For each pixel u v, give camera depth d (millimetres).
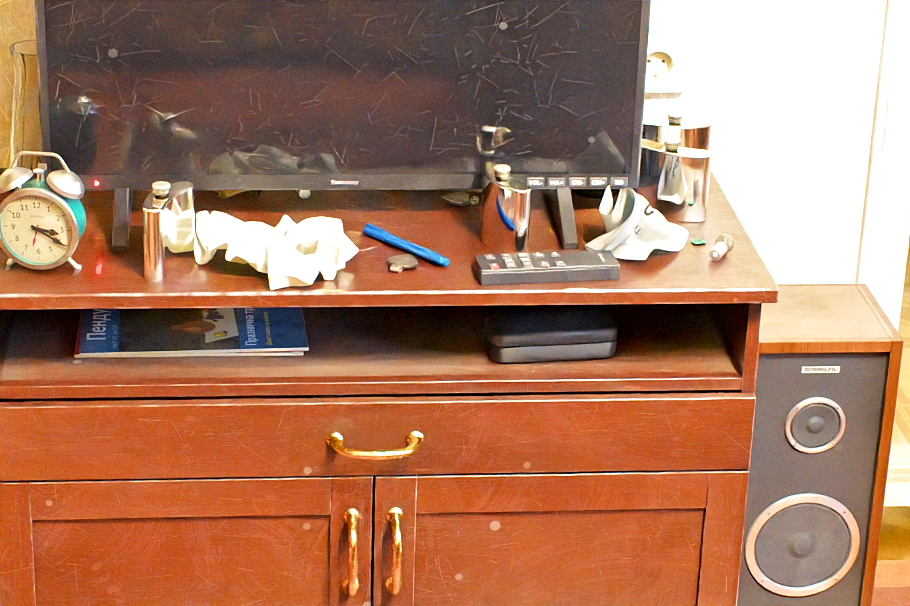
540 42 2684
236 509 2685
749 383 2702
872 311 2966
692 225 2791
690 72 2962
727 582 2791
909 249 4415
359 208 2808
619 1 2673
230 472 2665
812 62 2972
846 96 2996
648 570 2782
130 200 2740
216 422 2637
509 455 2691
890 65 2970
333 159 2718
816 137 3015
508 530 2741
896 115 2999
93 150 2685
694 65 2958
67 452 2634
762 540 2989
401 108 2701
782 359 2887
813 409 2917
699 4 2925
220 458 2656
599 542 2760
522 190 2636
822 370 2899
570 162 2749
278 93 2679
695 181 2777
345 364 2699
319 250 2607
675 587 2796
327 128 2702
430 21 2661
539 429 2680
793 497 2966
